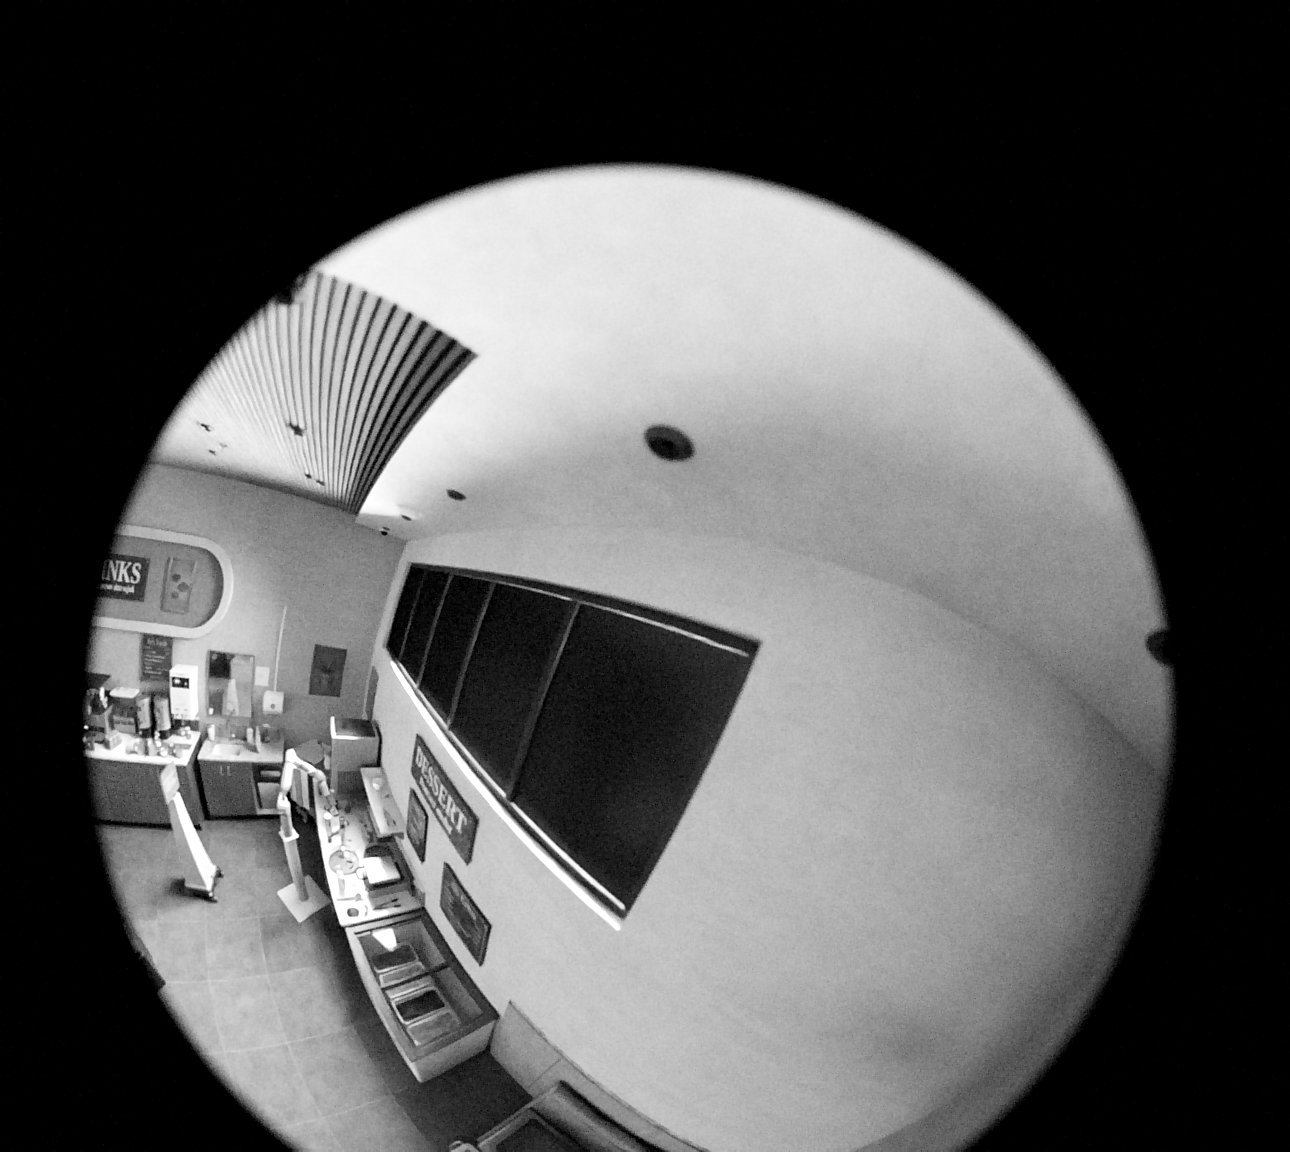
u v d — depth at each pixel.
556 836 1.098
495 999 1.259
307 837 2.137
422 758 1.630
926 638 0.476
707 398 0.299
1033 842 0.269
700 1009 0.674
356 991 1.206
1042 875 0.229
